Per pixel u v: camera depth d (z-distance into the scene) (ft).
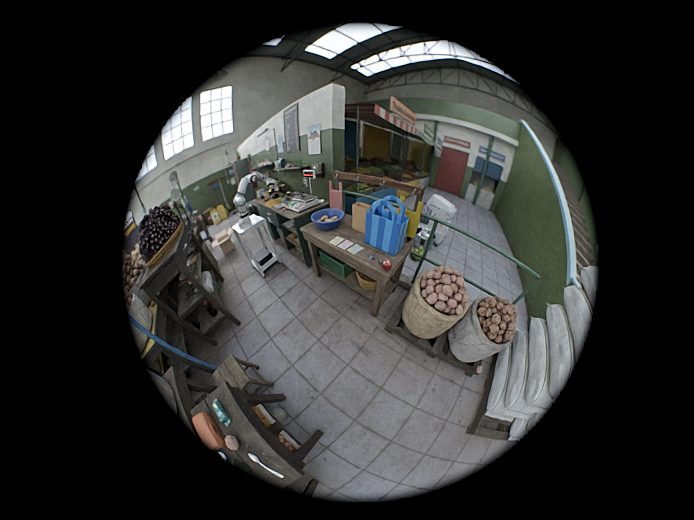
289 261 7.225
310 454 1.526
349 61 8.035
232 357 2.361
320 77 10.304
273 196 6.656
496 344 2.207
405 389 3.249
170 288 3.169
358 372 3.707
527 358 1.689
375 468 1.259
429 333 3.566
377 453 1.696
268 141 6.066
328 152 4.509
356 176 4.149
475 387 2.822
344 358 4.030
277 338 4.284
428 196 17.353
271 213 6.153
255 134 6.480
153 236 1.093
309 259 6.679
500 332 2.221
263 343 4.046
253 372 3.190
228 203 13.129
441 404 2.692
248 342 3.940
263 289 5.798
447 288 2.954
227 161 10.197
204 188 9.370
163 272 1.464
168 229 1.707
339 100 3.109
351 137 10.618
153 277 1.152
